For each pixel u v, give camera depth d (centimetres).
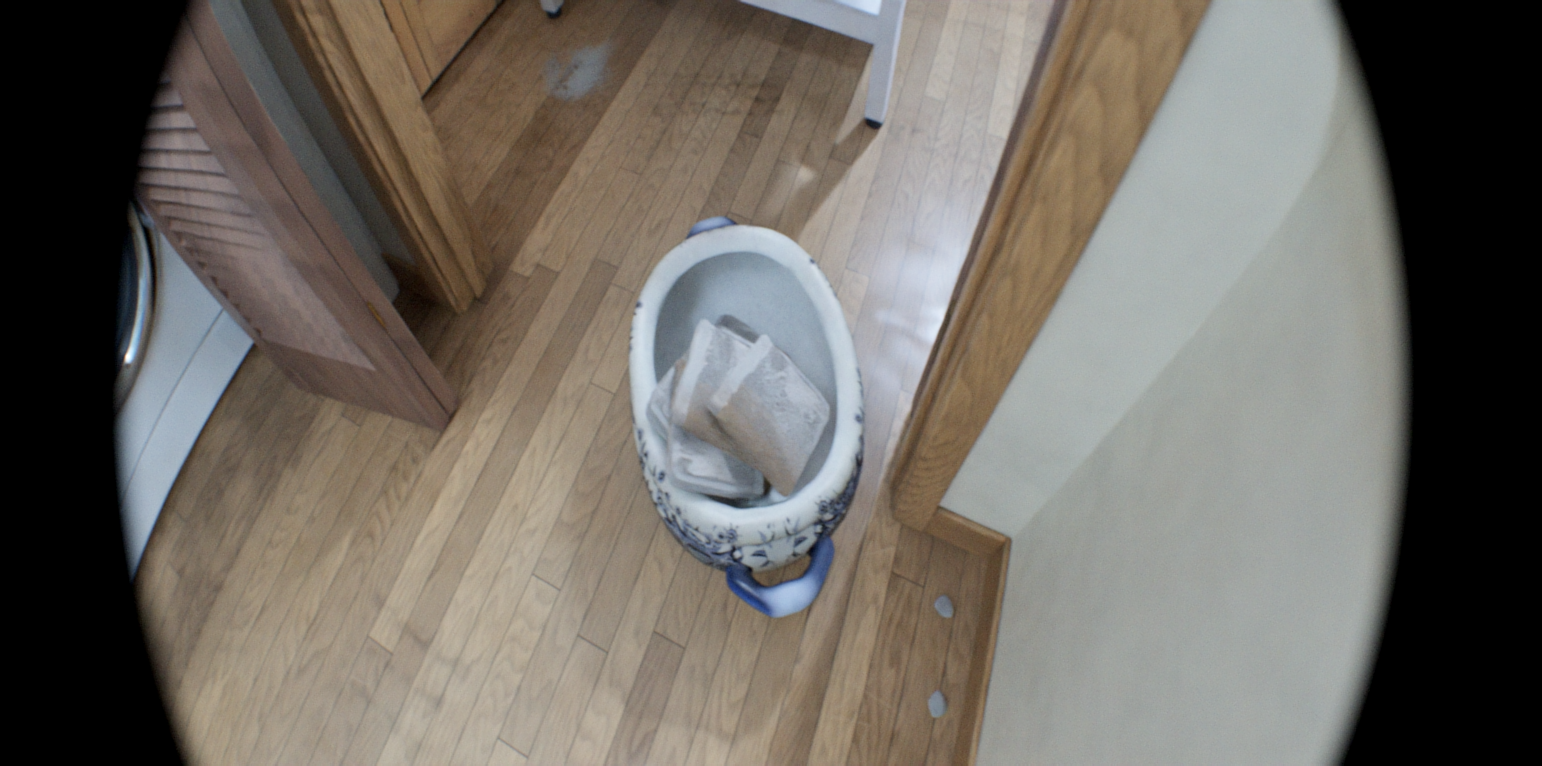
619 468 102.4
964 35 153.6
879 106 132.8
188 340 96.6
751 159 133.5
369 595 92.6
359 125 82.0
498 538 97.1
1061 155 42.2
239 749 81.0
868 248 122.7
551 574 94.7
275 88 81.1
